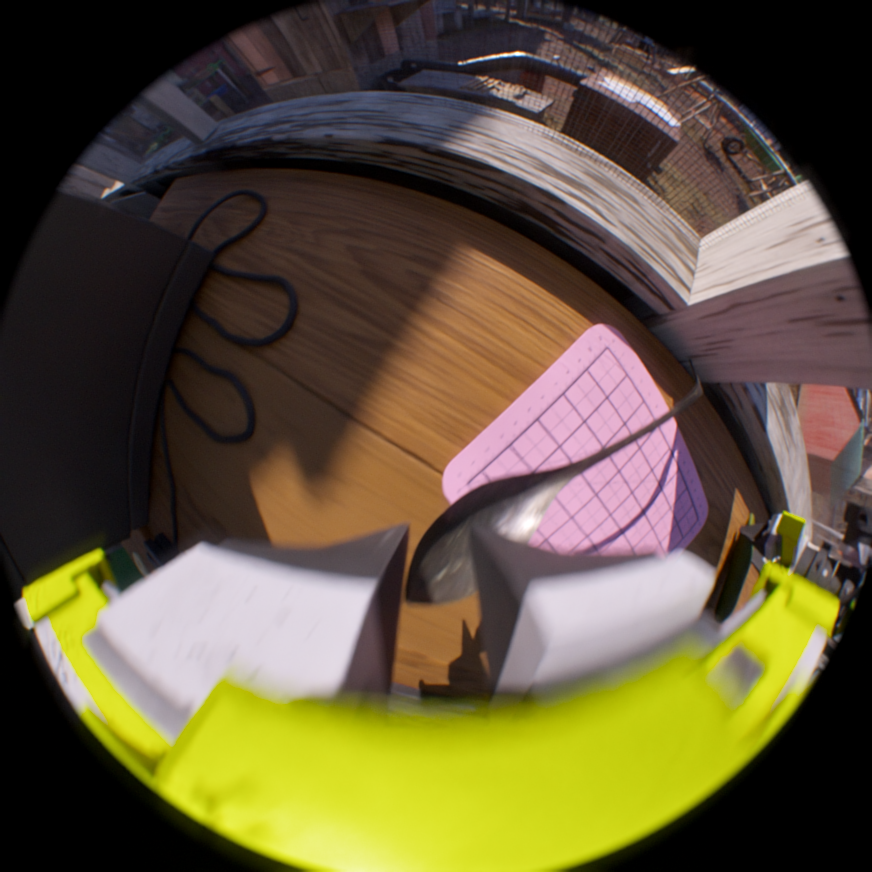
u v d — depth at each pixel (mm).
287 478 188
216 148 103
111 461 129
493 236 148
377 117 99
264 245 160
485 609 58
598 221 105
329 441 180
